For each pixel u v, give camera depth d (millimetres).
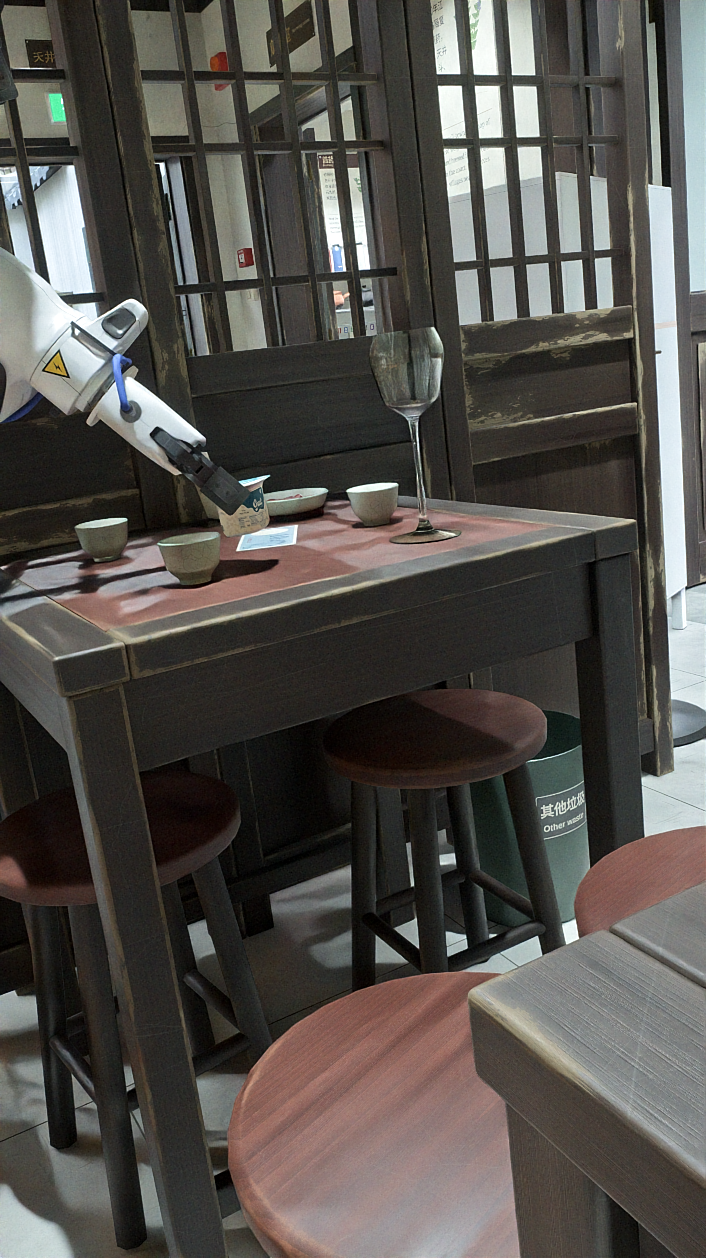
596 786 1168
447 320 1755
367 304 8745
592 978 331
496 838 1653
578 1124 292
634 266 1930
